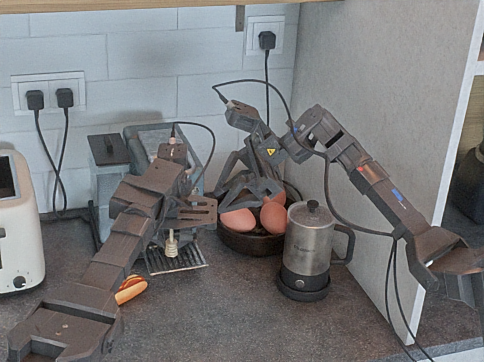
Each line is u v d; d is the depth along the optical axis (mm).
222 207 1132
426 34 1125
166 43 1522
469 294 946
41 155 1553
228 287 1420
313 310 1372
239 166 1732
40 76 1460
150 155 1359
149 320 1322
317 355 1265
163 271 1388
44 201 1609
